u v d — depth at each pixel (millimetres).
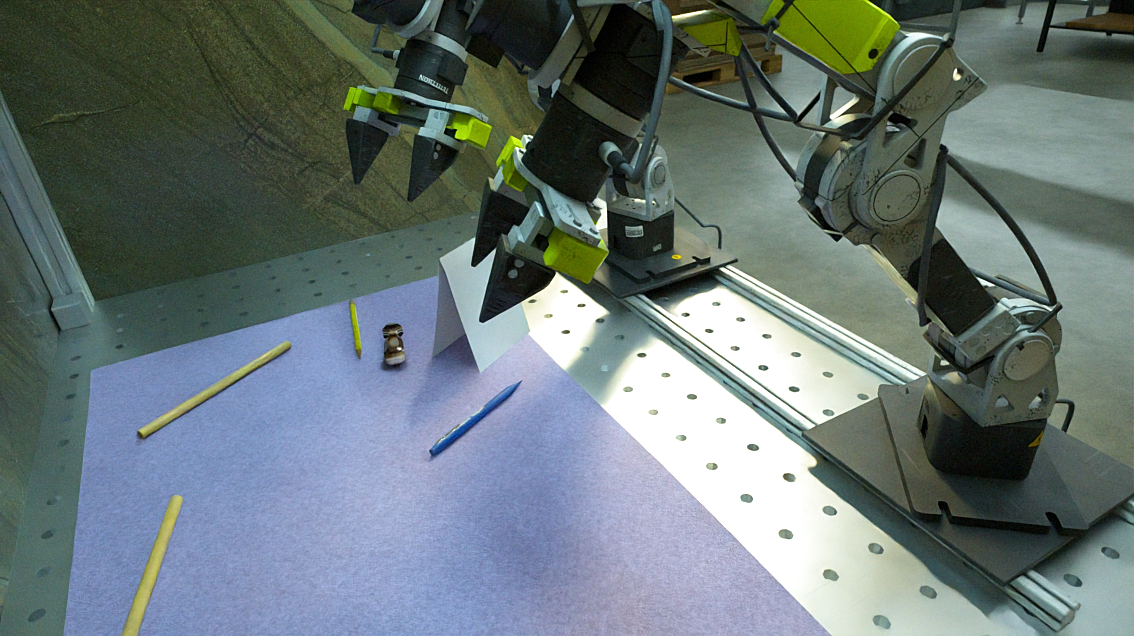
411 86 646
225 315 994
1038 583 522
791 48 432
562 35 381
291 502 657
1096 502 578
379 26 696
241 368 843
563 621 531
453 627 532
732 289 986
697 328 899
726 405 757
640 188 952
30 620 565
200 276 1112
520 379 813
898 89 413
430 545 603
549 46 387
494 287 418
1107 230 2857
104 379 858
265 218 1124
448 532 615
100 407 807
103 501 671
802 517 614
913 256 488
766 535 599
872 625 519
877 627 518
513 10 374
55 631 550
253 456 717
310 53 1056
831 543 588
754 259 2787
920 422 649
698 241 1070
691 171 3759
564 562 580
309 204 1148
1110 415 1860
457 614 541
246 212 1106
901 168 441
